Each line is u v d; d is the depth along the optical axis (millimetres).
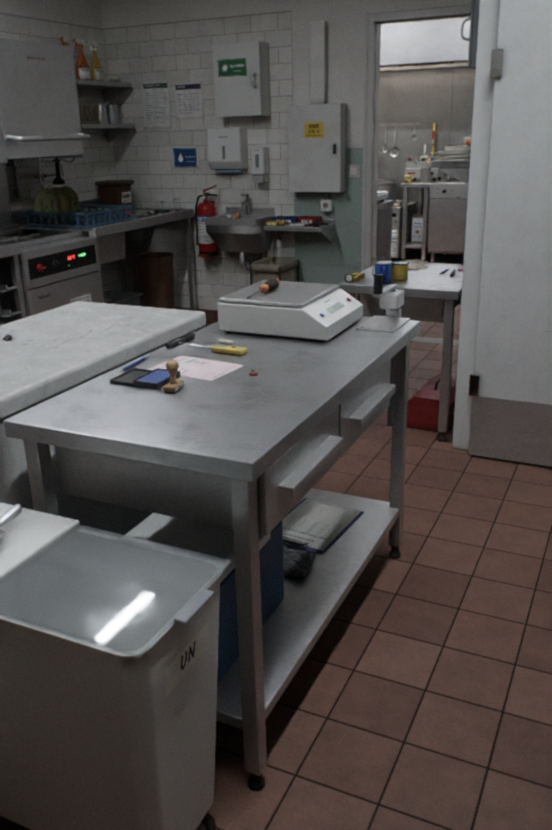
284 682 1836
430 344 5333
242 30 5219
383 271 3536
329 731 1948
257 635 1636
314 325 2223
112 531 2325
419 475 3352
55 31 5235
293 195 5449
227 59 5179
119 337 2356
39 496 1765
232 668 1882
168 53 5504
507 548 2760
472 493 3176
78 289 4700
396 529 2670
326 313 2281
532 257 3122
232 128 5365
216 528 1930
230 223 5372
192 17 5343
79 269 4677
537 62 2887
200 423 1648
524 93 2940
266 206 5566
